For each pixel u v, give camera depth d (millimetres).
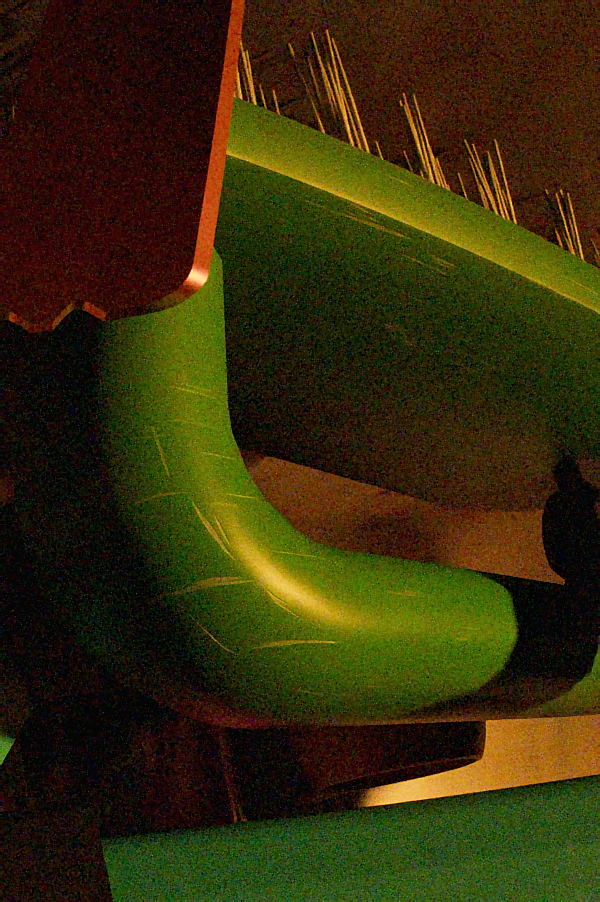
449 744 421
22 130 61
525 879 75
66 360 90
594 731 661
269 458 239
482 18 108
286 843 79
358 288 108
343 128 104
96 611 92
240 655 89
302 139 90
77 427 87
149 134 61
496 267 108
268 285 105
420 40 111
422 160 117
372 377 130
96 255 59
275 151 87
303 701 96
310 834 79
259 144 86
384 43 112
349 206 94
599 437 161
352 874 76
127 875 78
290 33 108
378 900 75
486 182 130
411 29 109
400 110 120
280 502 268
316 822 80
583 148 136
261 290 106
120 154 60
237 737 544
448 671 104
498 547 341
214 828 81
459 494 179
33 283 58
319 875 77
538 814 78
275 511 92
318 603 89
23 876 77
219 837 80
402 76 118
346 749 425
